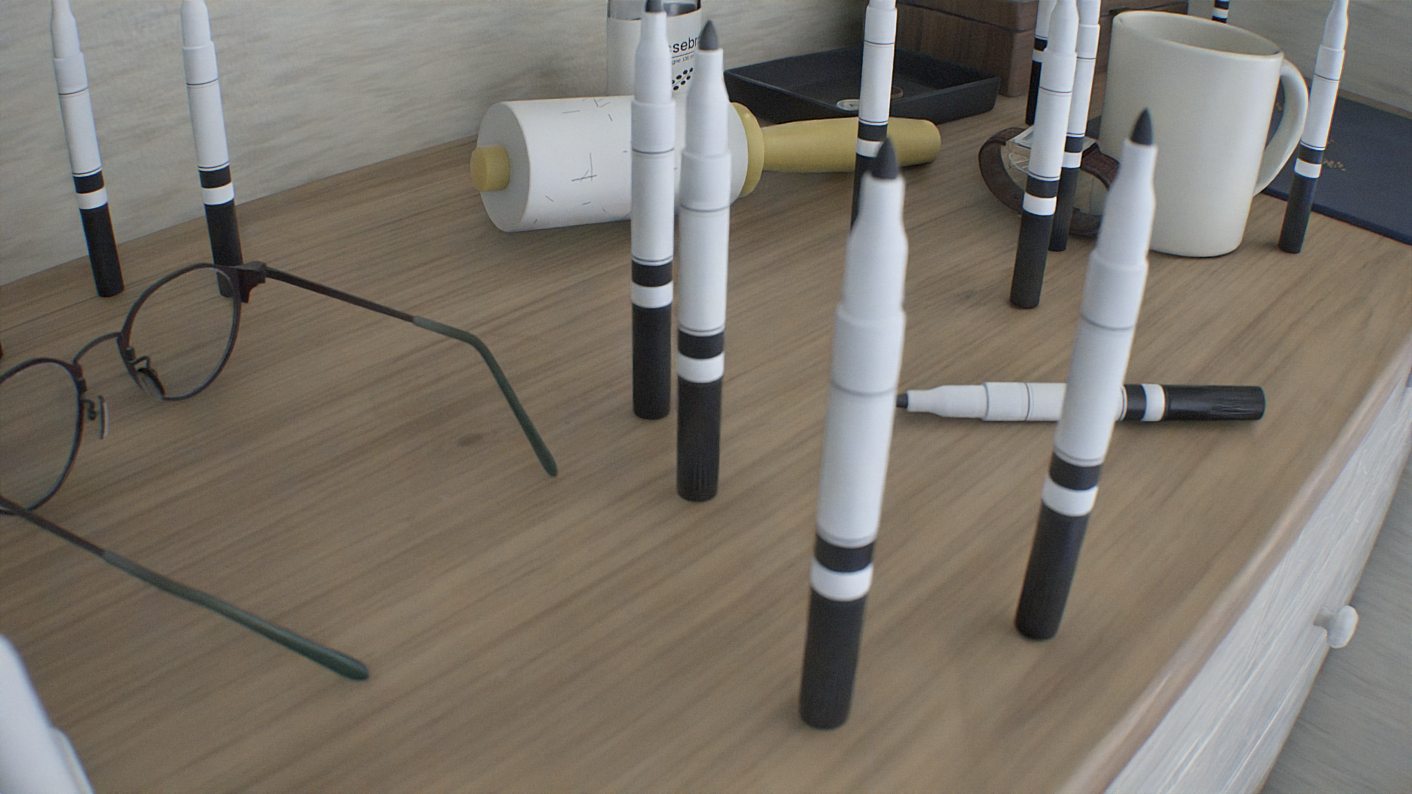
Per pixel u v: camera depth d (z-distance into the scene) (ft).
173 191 1.603
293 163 1.739
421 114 1.881
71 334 1.307
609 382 1.231
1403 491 2.897
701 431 1.004
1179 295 1.466
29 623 0.862
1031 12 2.188
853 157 1.732
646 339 1.115
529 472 1.083
